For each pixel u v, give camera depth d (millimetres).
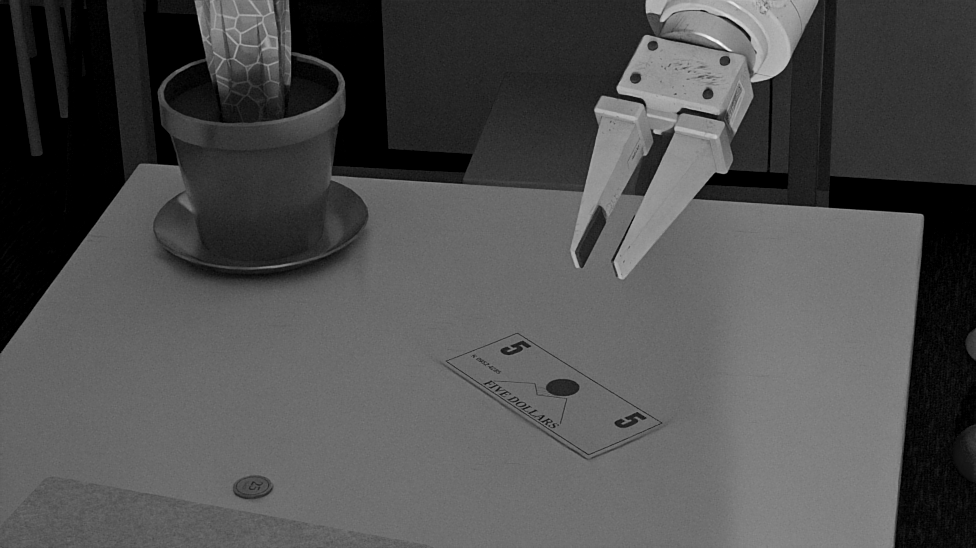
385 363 1647
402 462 1538
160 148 4204
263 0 1698
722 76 1362
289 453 1551
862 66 3706
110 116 3815
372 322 1696
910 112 3725
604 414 1581
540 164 3090
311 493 1510
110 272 1771
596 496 1499
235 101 1740
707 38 1371
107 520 1483
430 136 3905
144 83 2977
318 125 1723
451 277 1751
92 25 3748
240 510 1489
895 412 1575
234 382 1630
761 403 1589
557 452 1544
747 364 1633
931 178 3769
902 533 3133
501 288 1734
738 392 1602
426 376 1630
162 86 1760
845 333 1666
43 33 4638
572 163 3090
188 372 1643
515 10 3776
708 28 1373
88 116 4328
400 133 3913
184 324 1701
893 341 1654
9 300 3741
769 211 1828
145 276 1764
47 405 1611
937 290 3691
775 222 1812
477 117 3873
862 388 1602
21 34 4054
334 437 1566
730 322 1683
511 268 1760
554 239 1798
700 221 1817
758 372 1623
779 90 3751
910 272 1739
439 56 3837
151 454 1555
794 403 1588
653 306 1706
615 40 3766
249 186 1731
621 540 1457
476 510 1489
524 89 3294
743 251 1774
